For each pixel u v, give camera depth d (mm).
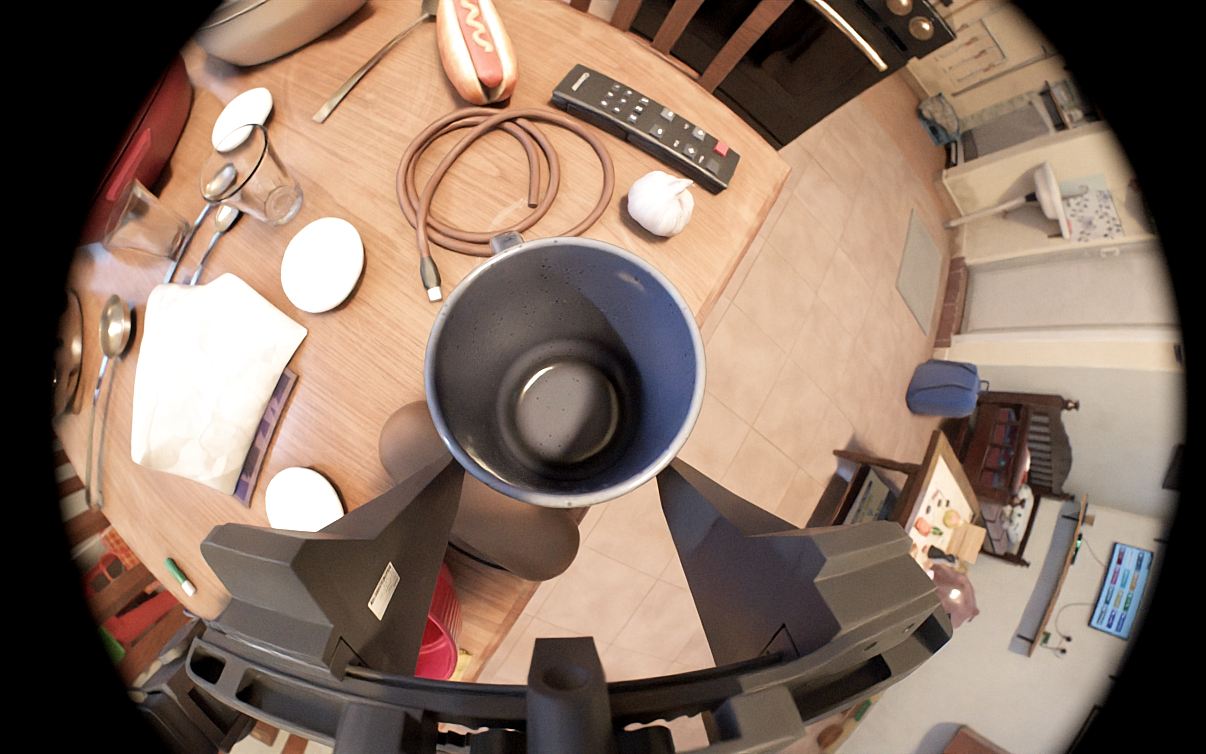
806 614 54
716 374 1139
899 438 1494
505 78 186
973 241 1485
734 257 290
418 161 208
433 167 212
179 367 123
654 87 255
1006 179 1092
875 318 1374
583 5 363
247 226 167
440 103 205
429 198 205
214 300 140
